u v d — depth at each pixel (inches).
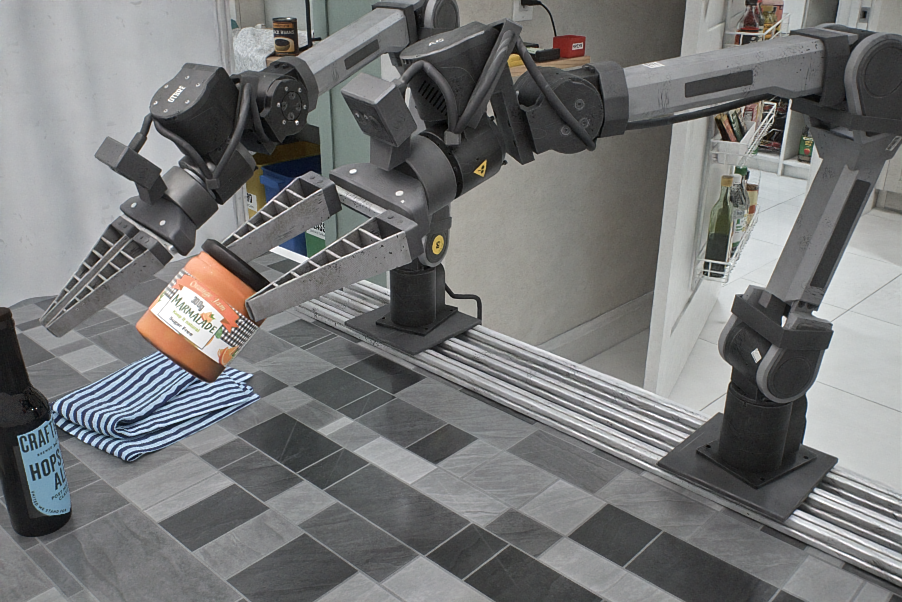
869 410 98.52
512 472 36.53
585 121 26.47
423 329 46.38
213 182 32.01
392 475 36.27
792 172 188.31
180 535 32.65
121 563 31.21
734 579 30.68
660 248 85.10
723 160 91.46
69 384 43.13
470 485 35.67
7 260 51.06
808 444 91.99
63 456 37.37
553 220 96.38
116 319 50.14
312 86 35.35
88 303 31.09
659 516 33.90
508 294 94.61
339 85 96.36
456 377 43.40
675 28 102.06
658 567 31.22
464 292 89.27
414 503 34.55
